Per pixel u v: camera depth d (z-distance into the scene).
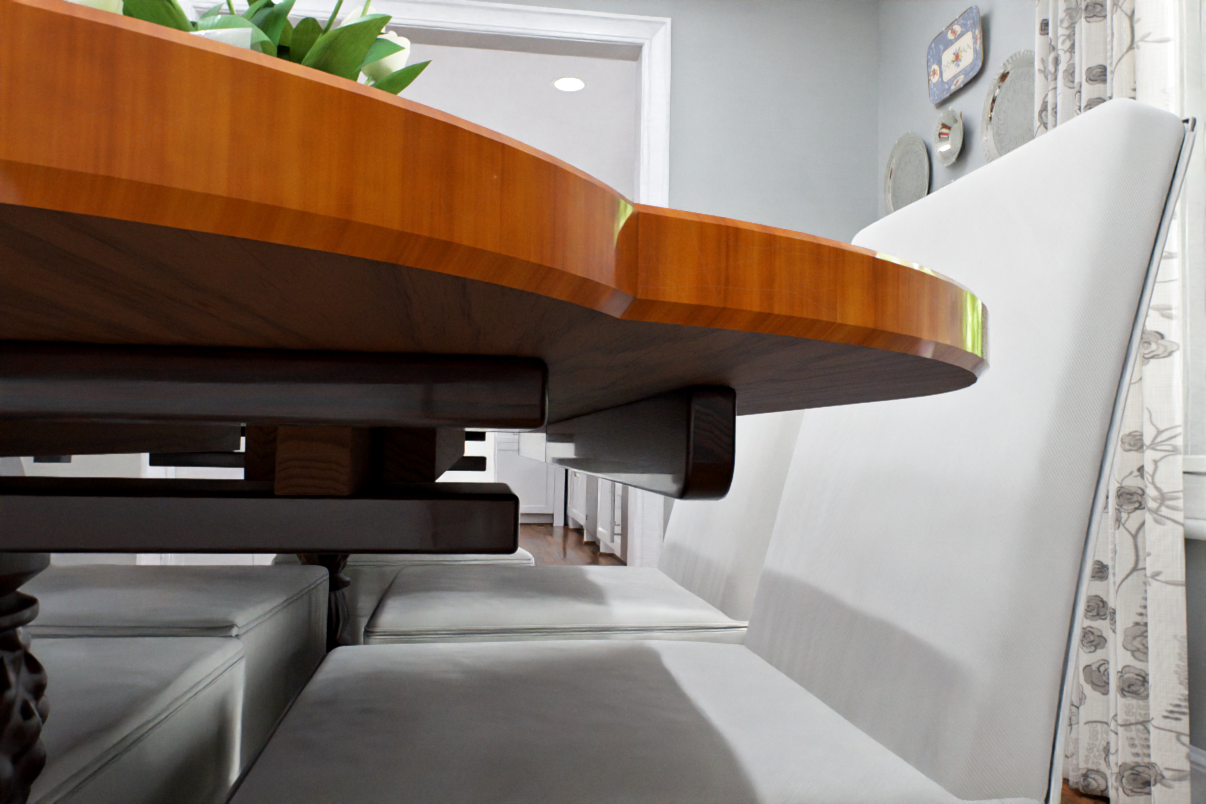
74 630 1.124
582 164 5.660
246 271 0.144
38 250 0.131
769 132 3.256
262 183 0.117
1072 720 1.894
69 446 0.994
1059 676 0.634
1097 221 0.653
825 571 0.873
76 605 1.180
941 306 0.253
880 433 0.846
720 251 0.197
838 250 0.218
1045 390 0.644
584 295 0.170
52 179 0.104
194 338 0.242
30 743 0.449
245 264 0.138
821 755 0.656
